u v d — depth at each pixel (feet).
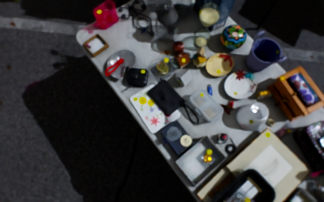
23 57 6.589
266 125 3.583
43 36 6.835
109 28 4.108
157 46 4.009
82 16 7.105
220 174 3.244
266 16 6.538
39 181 5.503
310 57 6.814
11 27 6.911
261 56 3.933
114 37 4.048
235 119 3.604
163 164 5.700
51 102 6.164
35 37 6.817
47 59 6.587
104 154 5.747
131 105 3.640
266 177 3.174
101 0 7.325
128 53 3.864
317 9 7.413
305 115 3.291
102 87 6.342
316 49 6.911
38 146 5.774
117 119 6.053
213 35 4.111
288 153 3.285
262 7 7.387
